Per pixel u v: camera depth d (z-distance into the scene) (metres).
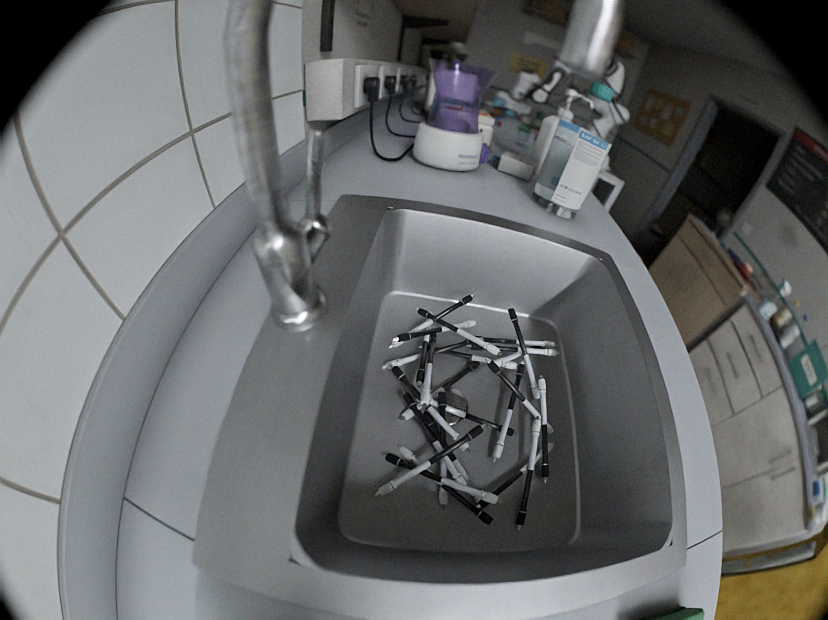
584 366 0.364
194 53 0.065
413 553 0.243
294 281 0.174
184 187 0.152
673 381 0.237
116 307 0.119
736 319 0.754
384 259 0.371
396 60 0.603
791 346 0.513
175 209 0.152
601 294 0.334
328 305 0.224
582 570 0.141
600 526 0.252
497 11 1.075
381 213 0.306
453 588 0.131
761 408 0.565
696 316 1.063
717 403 0.861
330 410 0.211
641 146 1.663
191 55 0.065
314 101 0.272
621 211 2.246
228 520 0.132
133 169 0.089
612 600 0.124
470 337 0.383
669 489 0.172
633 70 1.171
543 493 0.314
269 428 0.167
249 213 0.253
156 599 0.085
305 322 0.205
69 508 0.058
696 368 1.043
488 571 0.169
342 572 0.132
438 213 0.320
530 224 0.346
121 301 0.123
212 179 0.183
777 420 0.456
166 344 0.174
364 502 0.291
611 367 0.302
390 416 0.347
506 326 0.445
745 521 0.483
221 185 0.200
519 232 0.325
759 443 0.541
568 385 0.399
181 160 0.133
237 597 0.108
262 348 0.197
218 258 0.224
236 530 0.130
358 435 0.330
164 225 0.147
